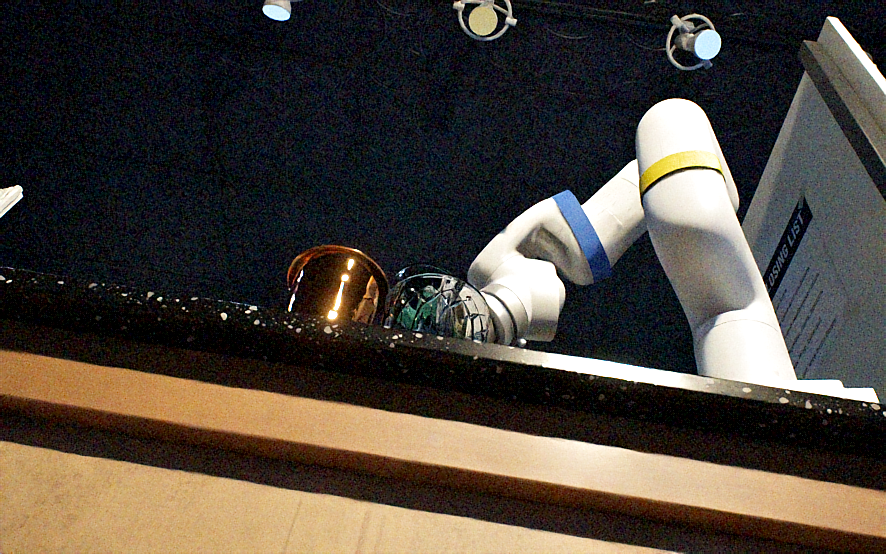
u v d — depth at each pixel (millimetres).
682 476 469
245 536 432
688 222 704
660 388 485
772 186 1364
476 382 500
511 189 3251
